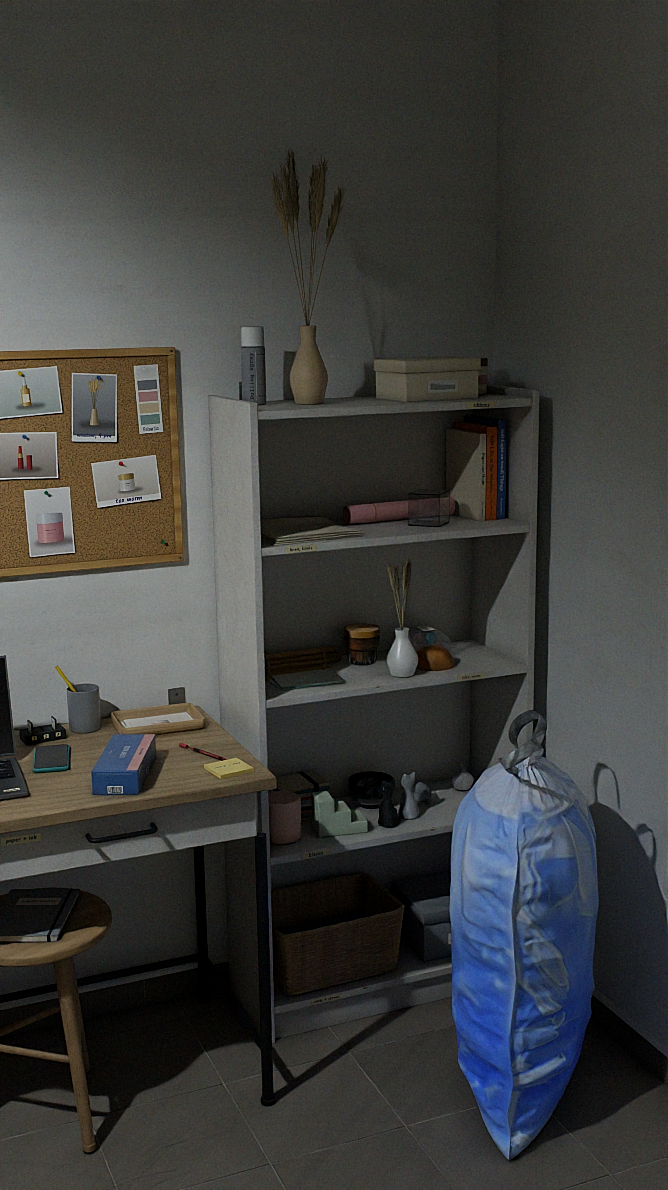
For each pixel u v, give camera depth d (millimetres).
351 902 3331
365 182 3020
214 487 2986
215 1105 2807
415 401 2916
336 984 3105
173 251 2881
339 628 3202
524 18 2966
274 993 3082
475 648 3263
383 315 3103
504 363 3197
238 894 3134
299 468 3077
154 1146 2675
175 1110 2792
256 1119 2757
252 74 2871
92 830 2525
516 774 2640
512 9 3008
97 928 2637
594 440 2873
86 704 2895
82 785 2592
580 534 2961
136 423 2914
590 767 3020
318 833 3043
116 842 2549
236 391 3000
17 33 2671
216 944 3267
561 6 2828
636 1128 2709
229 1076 2912
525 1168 2589
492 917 2574
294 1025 3067
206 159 2869
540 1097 2635
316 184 2796
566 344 2937
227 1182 2562
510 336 3158
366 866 3368
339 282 3044
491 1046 2620
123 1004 3190
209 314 2940
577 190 2839
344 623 3204
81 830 2516
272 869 3263
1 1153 2663
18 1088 2881
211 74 2837
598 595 2919
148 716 3007
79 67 2730
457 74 3055
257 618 2808
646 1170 2579
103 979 3102
